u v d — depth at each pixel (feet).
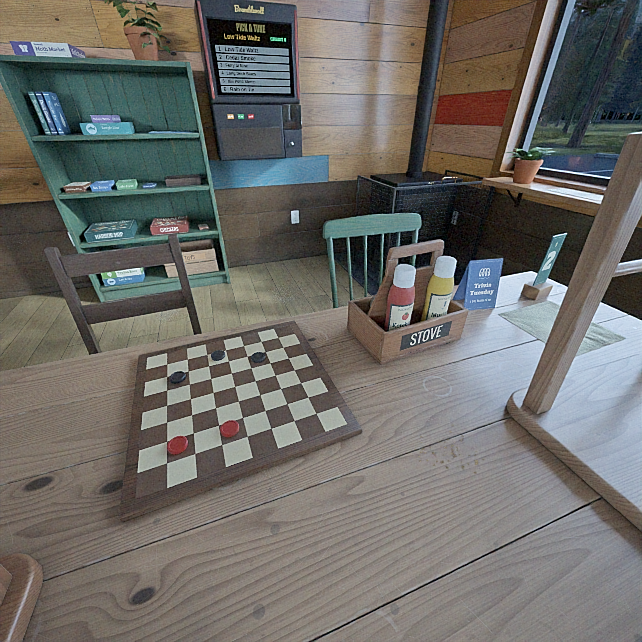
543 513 1.441
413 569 1.266
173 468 1.591
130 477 1.554
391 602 1.185
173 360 2.297
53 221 7.731
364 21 7.719
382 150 9.523
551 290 3.267
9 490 1.543
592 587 1.215
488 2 7.267
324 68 7.947
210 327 7.068
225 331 2.675
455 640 1.095
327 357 2.381
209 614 1.155
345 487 1.547
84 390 2.106
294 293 8.402
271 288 8.653
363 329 2.415
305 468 1.631
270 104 7.196
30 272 8.126
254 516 1.437
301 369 2.208
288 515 1.440
